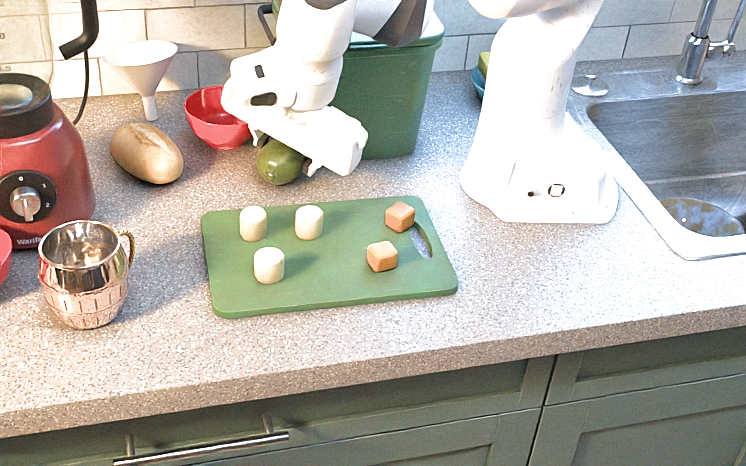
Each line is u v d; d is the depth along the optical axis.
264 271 1.126
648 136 1.637
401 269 1.178
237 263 1.167
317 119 1.212
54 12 1.382
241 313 1.103
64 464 1.107
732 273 1.233
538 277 1.200
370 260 1.168
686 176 1.711
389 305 1.141
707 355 1.315
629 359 1.275
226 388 1.038
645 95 1.591
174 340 1.071
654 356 1.285
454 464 1.321
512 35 1.208
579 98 1.568
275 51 1.143
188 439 1.146
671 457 1.458
